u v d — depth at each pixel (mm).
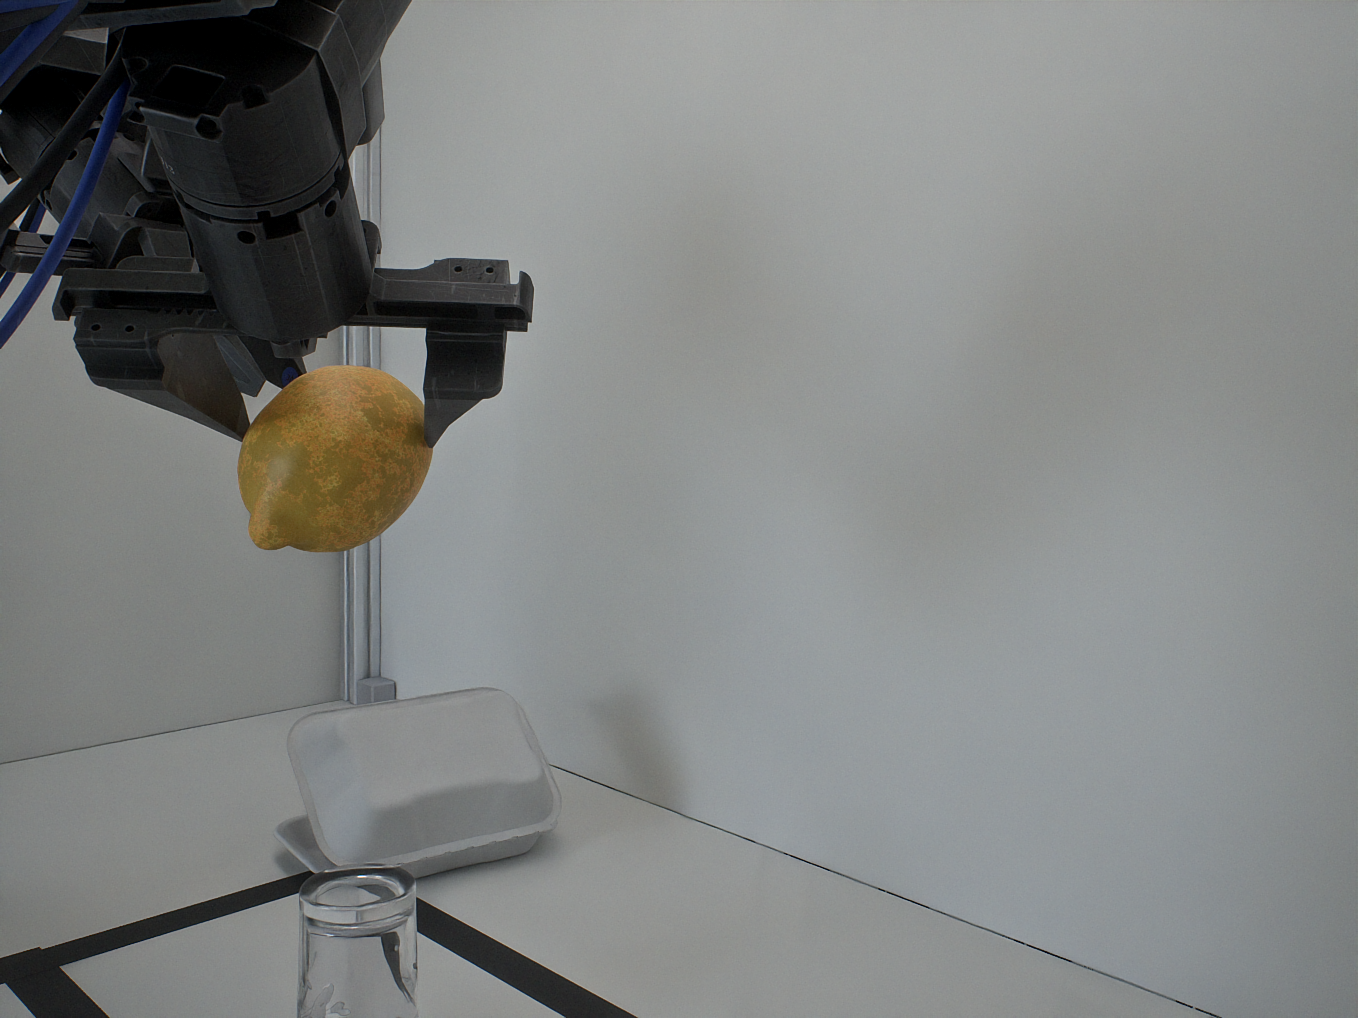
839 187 842
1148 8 688
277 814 962
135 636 1133
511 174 1088
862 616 850
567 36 1026
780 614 902
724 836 942
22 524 1055
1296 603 652
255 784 1028
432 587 1212
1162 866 712
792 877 869
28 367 1046
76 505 1085
